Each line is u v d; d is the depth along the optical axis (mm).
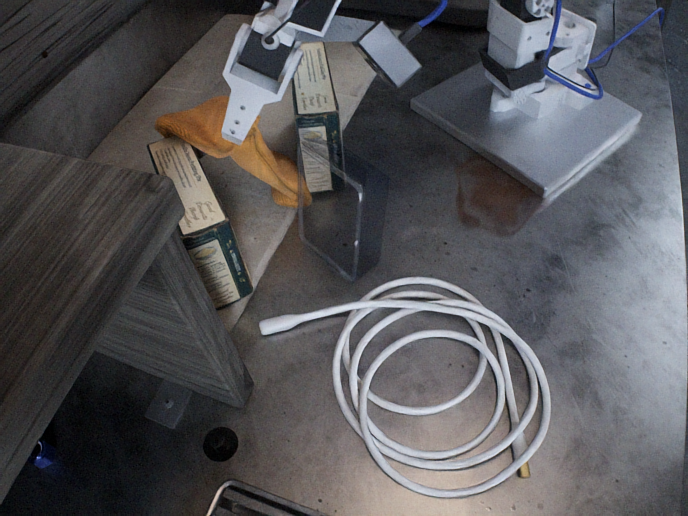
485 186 457
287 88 568
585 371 346
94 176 204
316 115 397
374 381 356
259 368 369
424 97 520
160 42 591
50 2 441
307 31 318
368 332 372
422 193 458
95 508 313
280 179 415
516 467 299
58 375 162
